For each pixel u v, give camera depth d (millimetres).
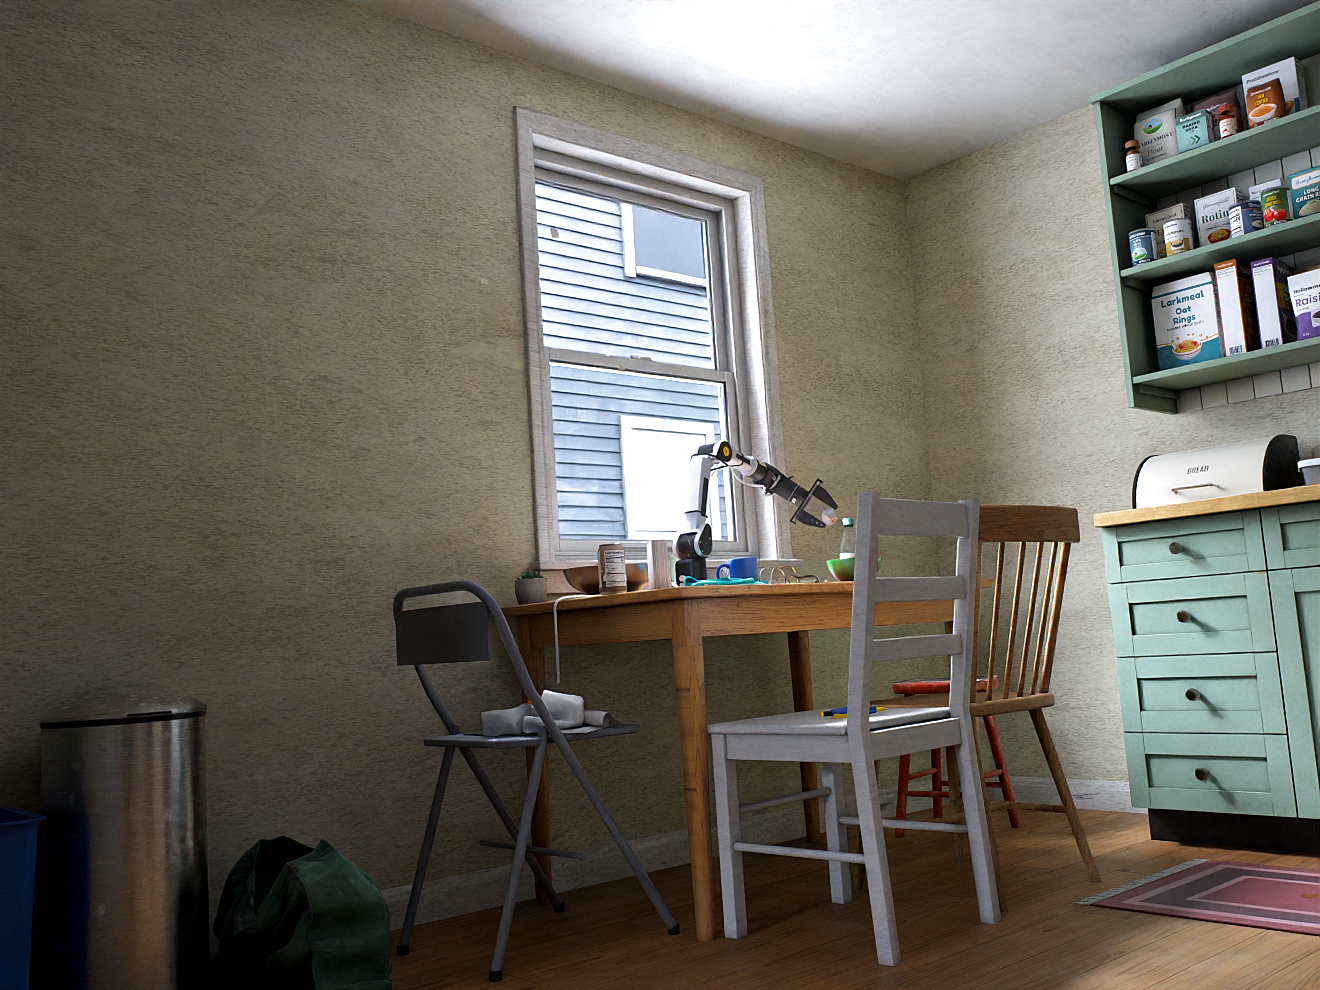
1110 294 3935
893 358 4406
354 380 2965
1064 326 4059
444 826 2963
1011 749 4165
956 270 4400
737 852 2566
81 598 2488
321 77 3017
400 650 2663
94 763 2190
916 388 4474
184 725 2290
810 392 4078
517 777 3118
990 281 4288
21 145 2530
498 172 3340
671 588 2559
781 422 3938
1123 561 3335
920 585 2484
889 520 2393
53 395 2506
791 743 2458
